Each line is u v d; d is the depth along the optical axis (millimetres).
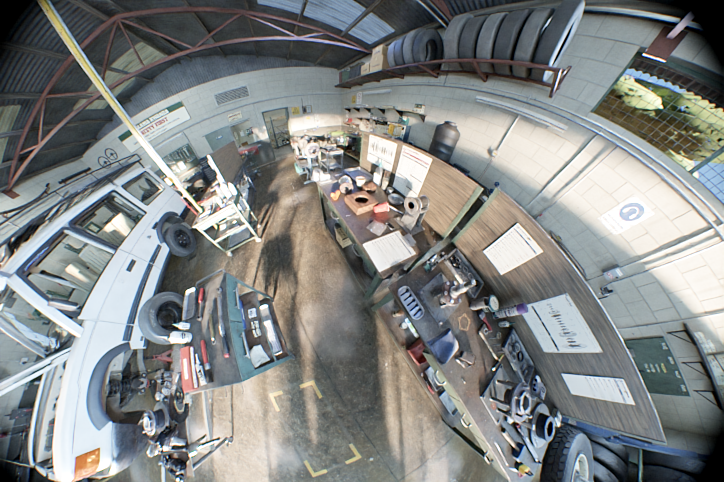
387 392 882
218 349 411
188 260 1531
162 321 591
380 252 805
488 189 1395
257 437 441
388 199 1122
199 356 352
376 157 1145
